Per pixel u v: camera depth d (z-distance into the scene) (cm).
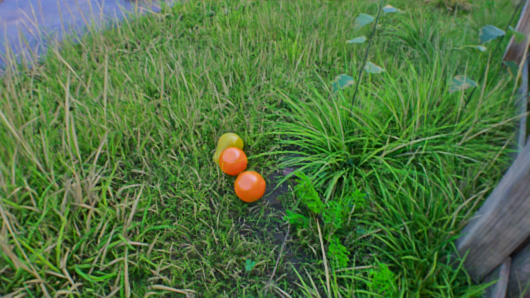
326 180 85.4
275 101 114.2
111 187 80.7
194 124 100.1
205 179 84.4
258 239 71.1
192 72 118.0
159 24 159.9
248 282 63.8
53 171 81.4
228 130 99.5
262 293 62.6
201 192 81.1
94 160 89.3
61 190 76.7
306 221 75.2
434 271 56.1
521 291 50.2
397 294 55.6
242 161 82.9
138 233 68.9
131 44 151.1
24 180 76.3
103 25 159.6
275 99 112.0
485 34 69.1
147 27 160.6
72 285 62.1
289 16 173.6
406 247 61.7
